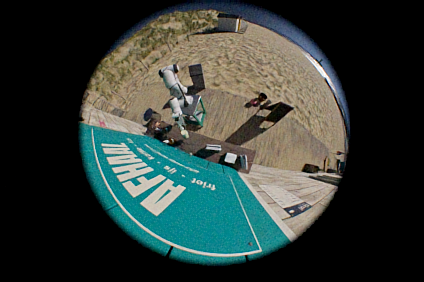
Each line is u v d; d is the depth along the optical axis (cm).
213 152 84.2
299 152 167.8
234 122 192.3
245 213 14.6
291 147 173.5
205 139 86.9
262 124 189.6
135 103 222.3
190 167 45.3
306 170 138.4
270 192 35.3
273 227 6.5
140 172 17.7
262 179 64.0
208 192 24.7
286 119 190.6
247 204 20.2
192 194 20.6
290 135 180.7
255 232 6.6
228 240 5.1
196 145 85.9
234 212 15.2
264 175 80.7
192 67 136.7
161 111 205.2
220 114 196.9
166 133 89.4
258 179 63.0
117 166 11.3
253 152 82.6
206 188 27.4
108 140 16.3
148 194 11.6
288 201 20.6
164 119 199.8
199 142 86.4
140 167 20.2
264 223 9.1
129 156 21.1
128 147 26.7
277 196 28.8
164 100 212.5
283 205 18.5
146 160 27.8
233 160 76.9
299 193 25.8
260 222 10.0
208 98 206.6
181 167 40.1
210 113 198.1
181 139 87.5
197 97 116.0
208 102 204.2
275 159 170.7
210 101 204.6
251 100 188.7
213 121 194.1
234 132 187.9
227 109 199.0
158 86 228.7
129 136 40.7
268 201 25.3
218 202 19.6
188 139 87.3
